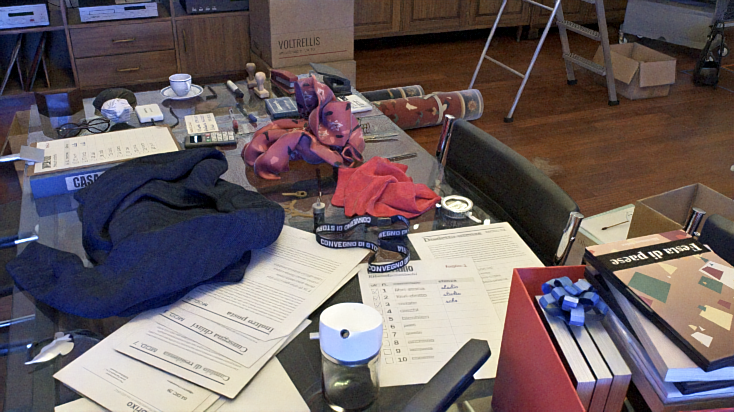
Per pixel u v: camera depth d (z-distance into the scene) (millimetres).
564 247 1166
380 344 821
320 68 1881
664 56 4161
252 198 1210
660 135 3616
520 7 5023
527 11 5057
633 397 648
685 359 580
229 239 1065
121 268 1042
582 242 2174
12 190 2875
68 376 889
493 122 3711
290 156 1471
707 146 3502
